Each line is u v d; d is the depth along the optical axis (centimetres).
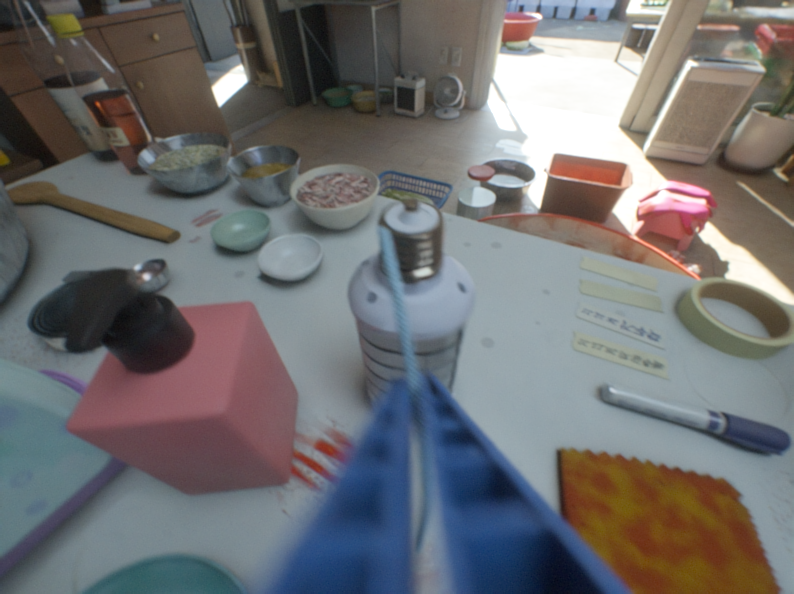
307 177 48.7
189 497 25.4
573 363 32.3
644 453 26.7
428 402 7.0
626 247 151.7
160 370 17.1
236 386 18.0
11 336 36.2
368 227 48.0
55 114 134.8
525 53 397.8
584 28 491.8
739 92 180.3
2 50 117.9
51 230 49.4
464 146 235.0
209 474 22.3
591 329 35.0
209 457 20.2
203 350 18.5
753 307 35.5
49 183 57.7
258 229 46.6
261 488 25.7
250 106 300.8
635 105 237.5
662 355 32.7
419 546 16.7
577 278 40.0
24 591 21.9
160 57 159.7
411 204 16.4
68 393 19.9
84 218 51.3
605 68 352.3
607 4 510.8
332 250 44.7
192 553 23.1
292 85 282.7
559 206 172.8
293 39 269.7
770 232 162.7
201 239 47.0
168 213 51.7
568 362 32.4
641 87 229.8
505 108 281.2
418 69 282.1
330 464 26.7
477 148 232.4
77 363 33.7
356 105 279.8
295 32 269.2
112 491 25.8
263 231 43.0
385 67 293.4
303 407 30.0
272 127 266.8
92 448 20.9
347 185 47.3
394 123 266.1
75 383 28.5
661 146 209.5
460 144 237.3
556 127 253.1
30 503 19.2
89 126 59.2
